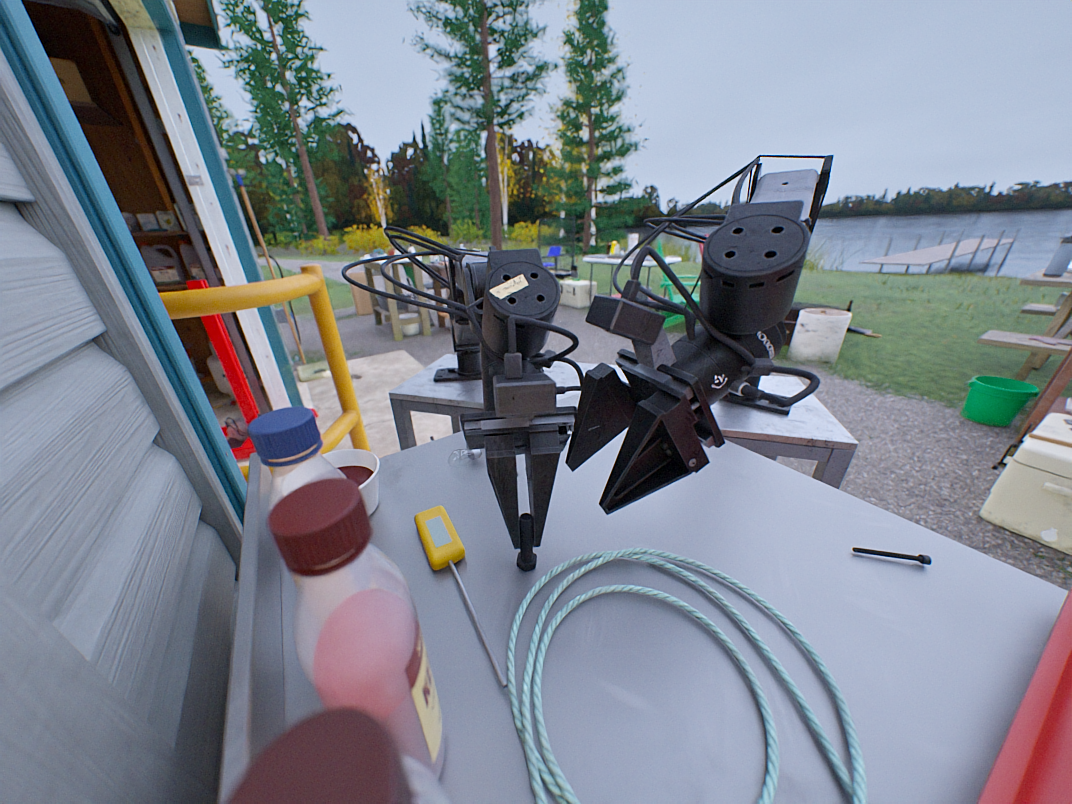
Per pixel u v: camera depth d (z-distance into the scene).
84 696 0.177
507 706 0.242
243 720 0.191
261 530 0.325
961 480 1.755
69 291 0.291
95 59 2.320
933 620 0.282
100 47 2.314
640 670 0.259
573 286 5.630
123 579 0.250
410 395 0.869
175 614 0.316
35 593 0.183
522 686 0.246
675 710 0.237
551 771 0.206
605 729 0.229
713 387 0.289
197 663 0.307
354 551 0.149
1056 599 0.294
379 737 0.077
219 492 0.425
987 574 0.316
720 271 0.237
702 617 0.284
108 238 0.329
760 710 0.235
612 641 0.277
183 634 0.309
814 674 0.252
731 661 0.262
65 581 0.202
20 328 0.227
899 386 2.712
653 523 0.383
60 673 0.168
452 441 0.548
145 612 0.261
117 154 2.498
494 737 0.228
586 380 0.346
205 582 0.367
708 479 0.444
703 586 0.309
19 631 0.156
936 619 0.283
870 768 0.209
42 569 0.190
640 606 0.301
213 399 3.011
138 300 0.353
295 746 0.076
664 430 0.263
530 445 0.302
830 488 0.421
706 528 0.374
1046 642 0.245
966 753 0.213
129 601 0.248
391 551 0.364
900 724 0.226
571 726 0.231
